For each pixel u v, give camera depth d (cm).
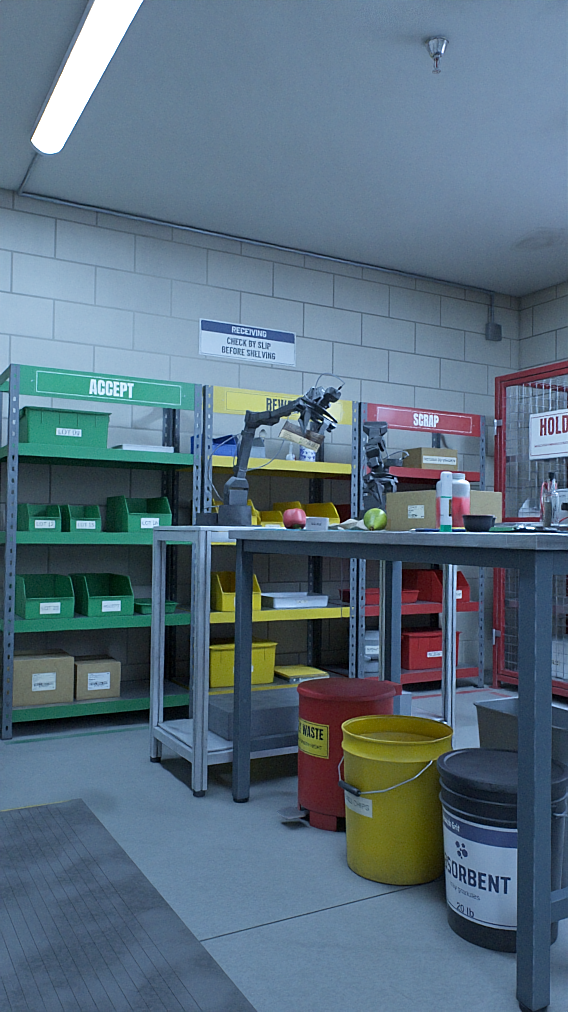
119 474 405.3
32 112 310.4
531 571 149.6
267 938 174.0
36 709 340.3
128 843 225.6
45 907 184.5
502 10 246.1
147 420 413.0
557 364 426.1
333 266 470.2
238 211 403.7
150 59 274.3
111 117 313.3
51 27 257.6
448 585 319.2
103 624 355.0
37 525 348.2
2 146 338.4
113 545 403.2
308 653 457.0
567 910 152.0
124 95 297.3
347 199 387.3
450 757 189.3
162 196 386.8
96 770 293.4
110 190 380.8
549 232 425.8
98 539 354.5
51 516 368.7
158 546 305.7
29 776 285.2
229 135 326.3
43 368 344.1
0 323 378.4
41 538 342.5
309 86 289.6
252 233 433.2
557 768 181.6
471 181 365.6
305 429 254.8
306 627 457.2
